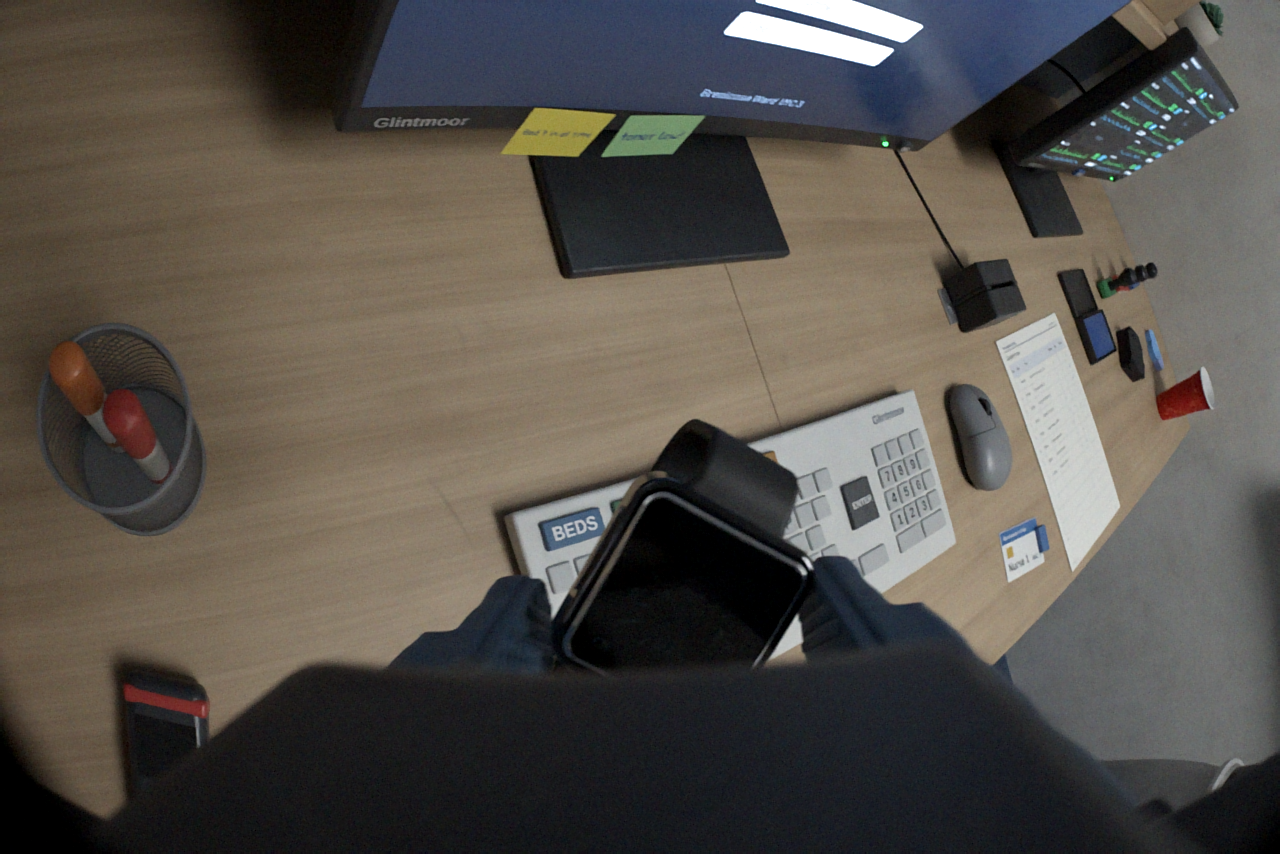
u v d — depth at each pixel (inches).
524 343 18.29
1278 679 38.09
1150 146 37.68
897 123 23.55
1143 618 50.43
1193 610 46.26
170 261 13.57
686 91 17.56
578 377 18.81
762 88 18.59
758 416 21.69
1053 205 40.93
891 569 21.82
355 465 14.75
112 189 13.04
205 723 9.96
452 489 15.85
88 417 8.99
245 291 14.53
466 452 16.38
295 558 13.20
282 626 12.46
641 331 20.45
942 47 19.00
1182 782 22.34
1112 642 52.96
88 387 8.14
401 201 17.68
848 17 16.27
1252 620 41.21
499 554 15.89
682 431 6.95
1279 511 39.90
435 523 15.32
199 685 10.41
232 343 13.97
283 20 17.24
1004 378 30.64
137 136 13.76
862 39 17.48
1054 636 58.23
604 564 5.17
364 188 17.18
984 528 26.11
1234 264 42.71
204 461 12.42
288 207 15.80
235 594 12.12
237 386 13.74
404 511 15.02
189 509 11.87
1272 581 39.96
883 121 23.05
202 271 14.01
